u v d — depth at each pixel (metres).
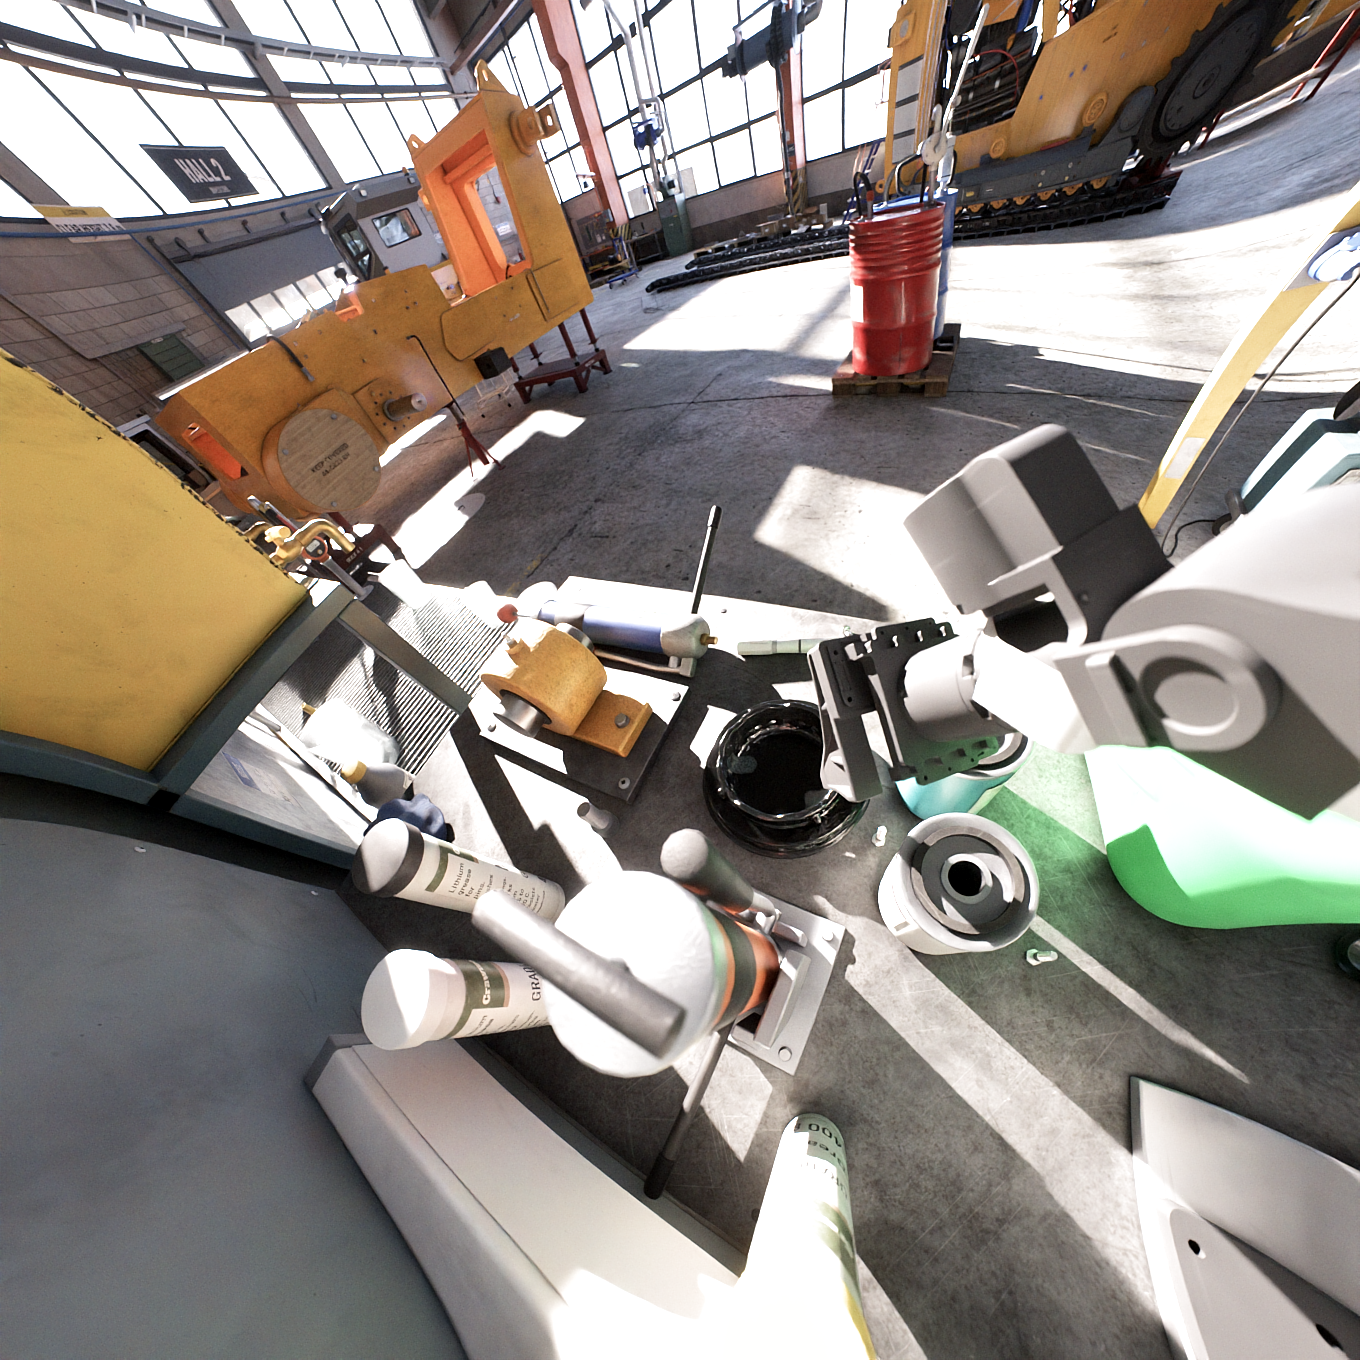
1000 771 0.304
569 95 8.946
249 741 0.945
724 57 7.974
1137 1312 0.214
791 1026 0.353
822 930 0.391
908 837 0.297
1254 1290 0.200
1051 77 4.177
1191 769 0.255
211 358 7.371
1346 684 0.068
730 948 0.174
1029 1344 0.216
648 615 0.616
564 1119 0.349
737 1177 0.300
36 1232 0.136
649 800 0.522
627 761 0.543
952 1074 0.305
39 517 0.322
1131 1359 0.208
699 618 0.594
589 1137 0.336
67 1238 0.137
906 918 0.289
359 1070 0.234
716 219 10.820
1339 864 0.179
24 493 0.314
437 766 0.648
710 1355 0.162
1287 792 0.085
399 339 2.820
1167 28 3.831
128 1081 0.178
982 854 0.281
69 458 0.327
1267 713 0.078
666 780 0.532
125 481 0.357
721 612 0.672
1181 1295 0.205
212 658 0.461
